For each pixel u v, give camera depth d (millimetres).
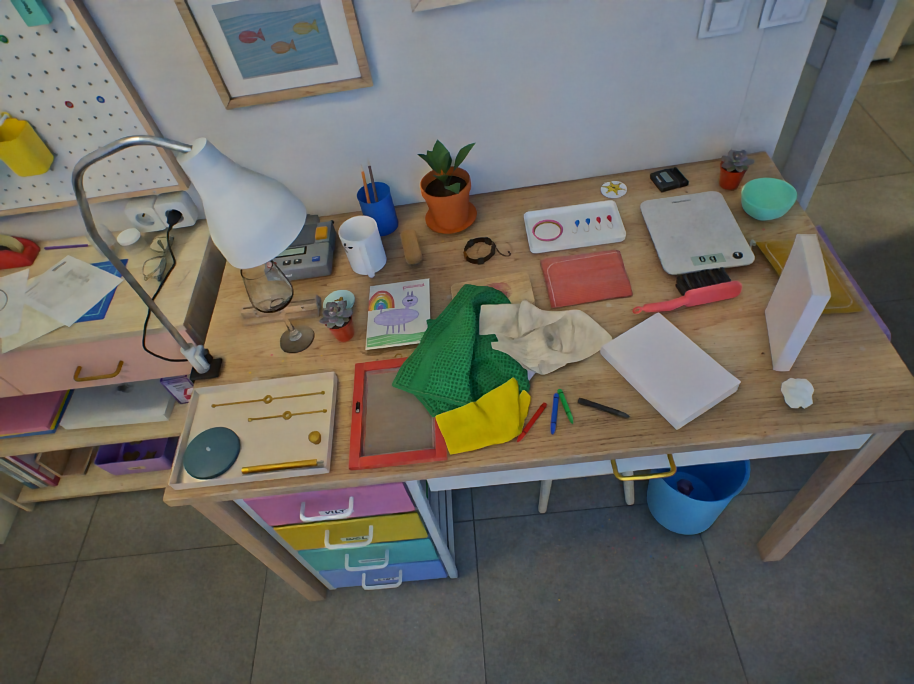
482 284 1188
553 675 1428
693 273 1109
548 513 1672
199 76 1140
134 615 1661
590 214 1282
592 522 1637
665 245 1174
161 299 1254
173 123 1214
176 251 1345
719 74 1186
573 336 1090
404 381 1052
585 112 1237
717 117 1262
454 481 1062
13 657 1640
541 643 1473
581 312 1107
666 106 1235
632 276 1161
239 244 829
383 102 1198
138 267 1329
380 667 1491
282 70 1127
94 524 1853
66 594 1727
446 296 1198
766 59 1167
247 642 1574
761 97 1231
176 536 1788
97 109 1159
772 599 1462
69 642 1642
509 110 1225
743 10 1085
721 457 1034
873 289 1979
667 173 1308
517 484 1735
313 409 1072
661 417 967
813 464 1650
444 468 966
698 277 1104
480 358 1046
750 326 1051
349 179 1340
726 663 1395
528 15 1079
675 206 1238
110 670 1581
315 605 1606
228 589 1667
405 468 976
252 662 1542
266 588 1653
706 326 1064
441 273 1240
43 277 1351
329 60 1116
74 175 799
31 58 1078
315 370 1129
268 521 1209
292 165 1304
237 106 1169
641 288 1139
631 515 1634
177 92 1163
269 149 1271
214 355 1189
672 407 948
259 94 1156
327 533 1257
